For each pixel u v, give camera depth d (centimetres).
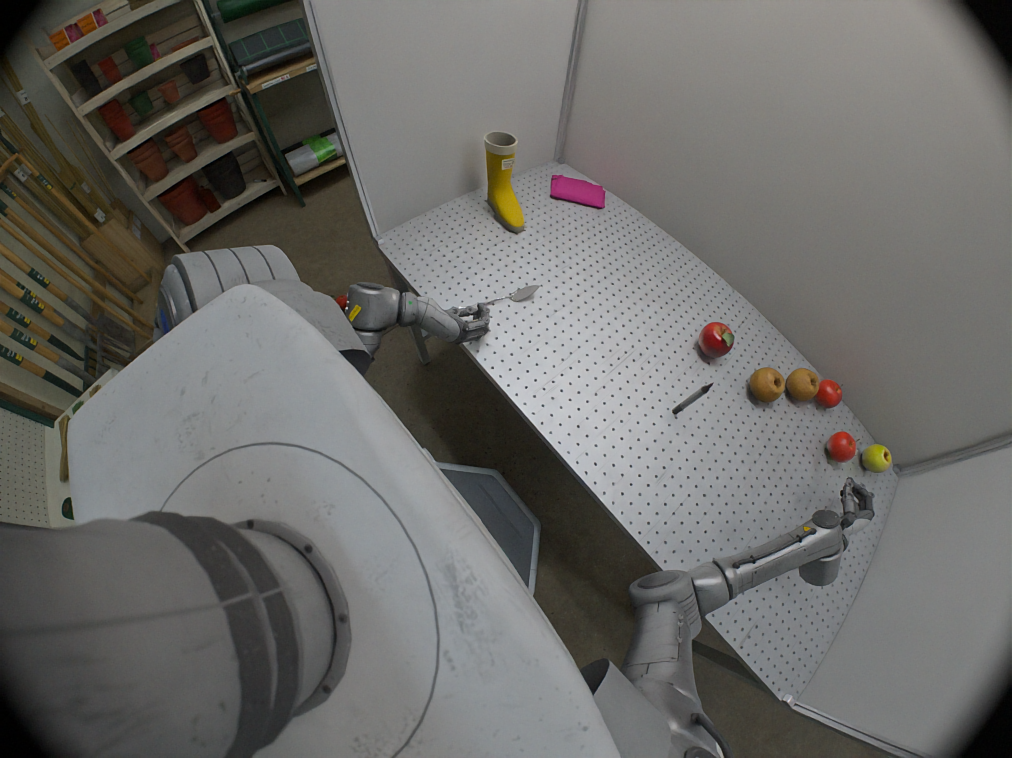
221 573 5.1
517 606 9.3
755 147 55.1
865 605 42.5
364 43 44.6
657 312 76.2
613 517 57.5
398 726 7.2
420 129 67.4
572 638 102.0
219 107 134.3
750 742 77.8
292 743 6.5
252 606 5.2
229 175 169.3
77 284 93.2
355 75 48.7
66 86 75.5
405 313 57.7
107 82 90.9
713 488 58.3
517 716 7.5
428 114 65.4
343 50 43.5
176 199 152.1
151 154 124.2
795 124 45.3
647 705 12.6
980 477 34.0
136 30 84.3
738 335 74.6
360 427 11.4
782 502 56.7
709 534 54.4
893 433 57.2
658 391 67.1
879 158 35.9
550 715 7.5
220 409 11.3
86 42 58.7
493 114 75.8
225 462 10.4
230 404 11.4
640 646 29.2
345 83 48.8
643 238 87.7
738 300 79.9
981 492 32.1
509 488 101.9
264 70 134.7
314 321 19.0
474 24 52.6
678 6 45.4
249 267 20.9
